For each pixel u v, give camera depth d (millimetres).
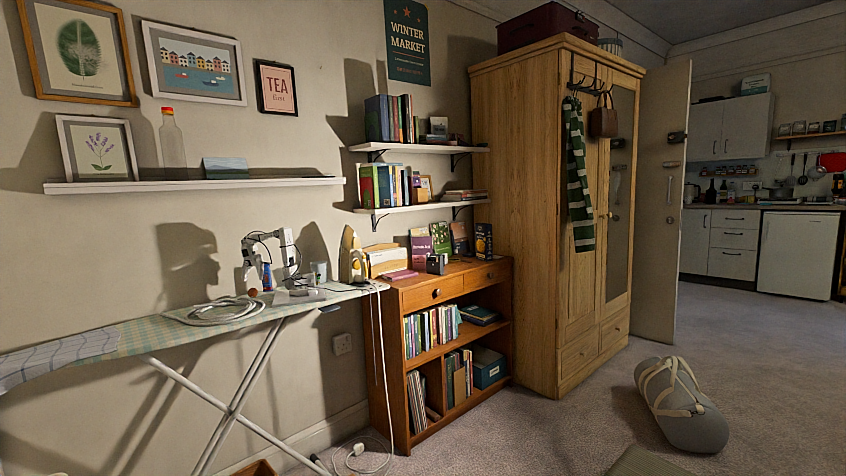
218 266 1426
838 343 2630
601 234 2269
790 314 3173
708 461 1612
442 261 1762
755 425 1826
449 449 1742
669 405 1693
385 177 1752
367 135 1749
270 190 1532
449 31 2124
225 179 1394
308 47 1590
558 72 1818
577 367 2195
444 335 1887
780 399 2022
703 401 1647
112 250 1217
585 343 2242
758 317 3136
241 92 1414
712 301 3562
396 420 1739
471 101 2258
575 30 2009
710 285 4059
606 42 2322
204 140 1362
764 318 3110
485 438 1805
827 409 1929
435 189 2153
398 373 1674
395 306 1622
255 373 1315
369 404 1923
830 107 3556
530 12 1942
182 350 1371
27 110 1071
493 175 2204
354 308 1850
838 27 3464
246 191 1471
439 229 2167
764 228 3605
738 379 2226
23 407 1116
